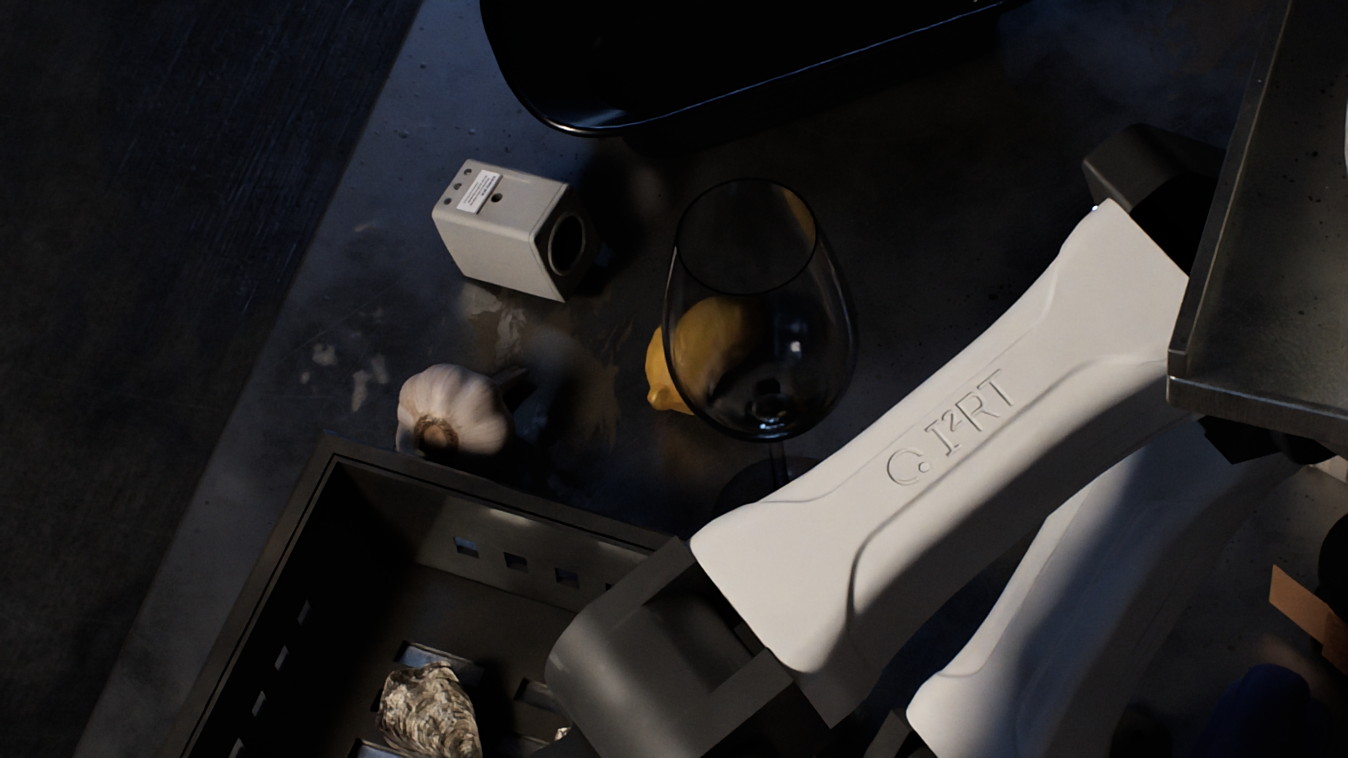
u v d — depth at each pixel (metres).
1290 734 1.368
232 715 1.412
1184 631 1.446
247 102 2.749
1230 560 1.462
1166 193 1.065
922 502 1.043
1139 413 1.059
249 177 2.708
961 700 1.235
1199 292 0.953
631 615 1.054
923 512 1.042
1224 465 1.123
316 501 1.442
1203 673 1.434
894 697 1.443
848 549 1.042
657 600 1.057
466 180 1.552
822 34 1.638
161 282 2.661
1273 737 1.325
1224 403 0.958
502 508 1.431
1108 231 1.061
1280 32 1.000
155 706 1.476
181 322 2.638
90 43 2.799
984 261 1.558
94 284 2.666
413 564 1.497
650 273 1.573
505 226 1.525
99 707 1.479
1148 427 1.070
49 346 2.638
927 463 1.047
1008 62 1.618
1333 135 0.995
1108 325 1.047
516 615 1.478
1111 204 1.065
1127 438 1.069
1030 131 1.595
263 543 1.516
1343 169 0.988
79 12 2.818
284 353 1.570
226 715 1.407
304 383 1.560
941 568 1.058
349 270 1.592
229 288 2.651
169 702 1.477
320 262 1.596
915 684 1.445
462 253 1.559
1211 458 1.125
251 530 1.520
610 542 1.417
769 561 1.048
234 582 1.506
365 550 1.500
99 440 2.586
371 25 2.779
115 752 1.466
